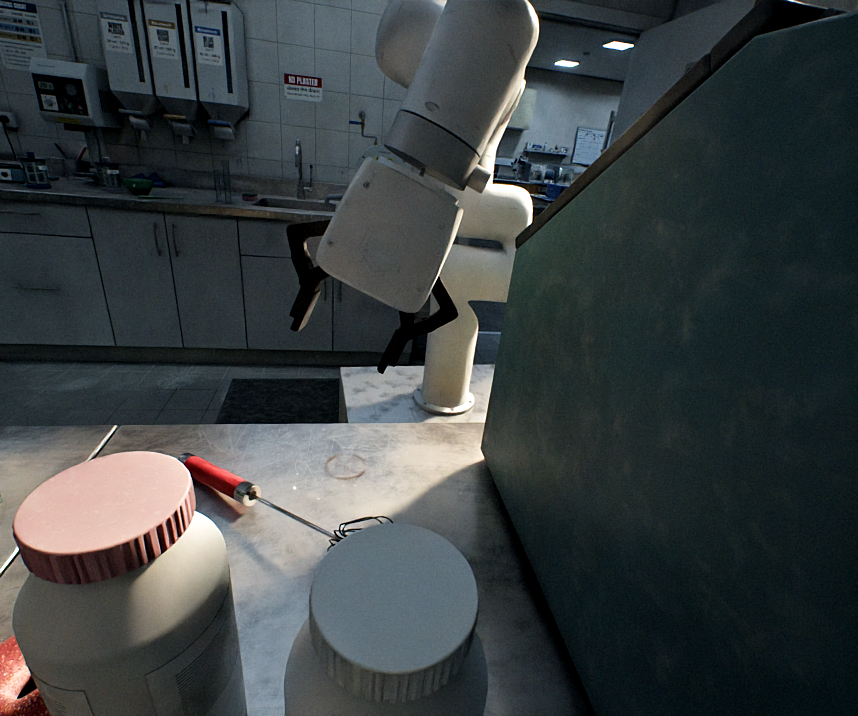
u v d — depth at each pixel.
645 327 0.284
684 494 0.249
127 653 0.198
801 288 0.187
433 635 0.166
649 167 0.282
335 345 2.668
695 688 0.239
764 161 0.205
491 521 0.518
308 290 0.394
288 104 2.623
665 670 0.261
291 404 2.324
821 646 0.177
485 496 0.555
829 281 0.177
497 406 0.550
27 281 2.244
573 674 0.372
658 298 0.272
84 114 2.216
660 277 0.271
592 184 0.347
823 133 0.180
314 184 2.819
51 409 2.087
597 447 0.334
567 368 0.381
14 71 2.358
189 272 2.353
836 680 0.172
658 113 0.278
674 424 0.258
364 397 0.907
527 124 7.809
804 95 0.187
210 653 0.238
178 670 0.221
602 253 0.332
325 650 0.164
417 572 0.190
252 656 0.359
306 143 2.726
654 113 0.282
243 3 2.391
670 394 0.261
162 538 0.204
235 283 2.416
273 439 0.615
